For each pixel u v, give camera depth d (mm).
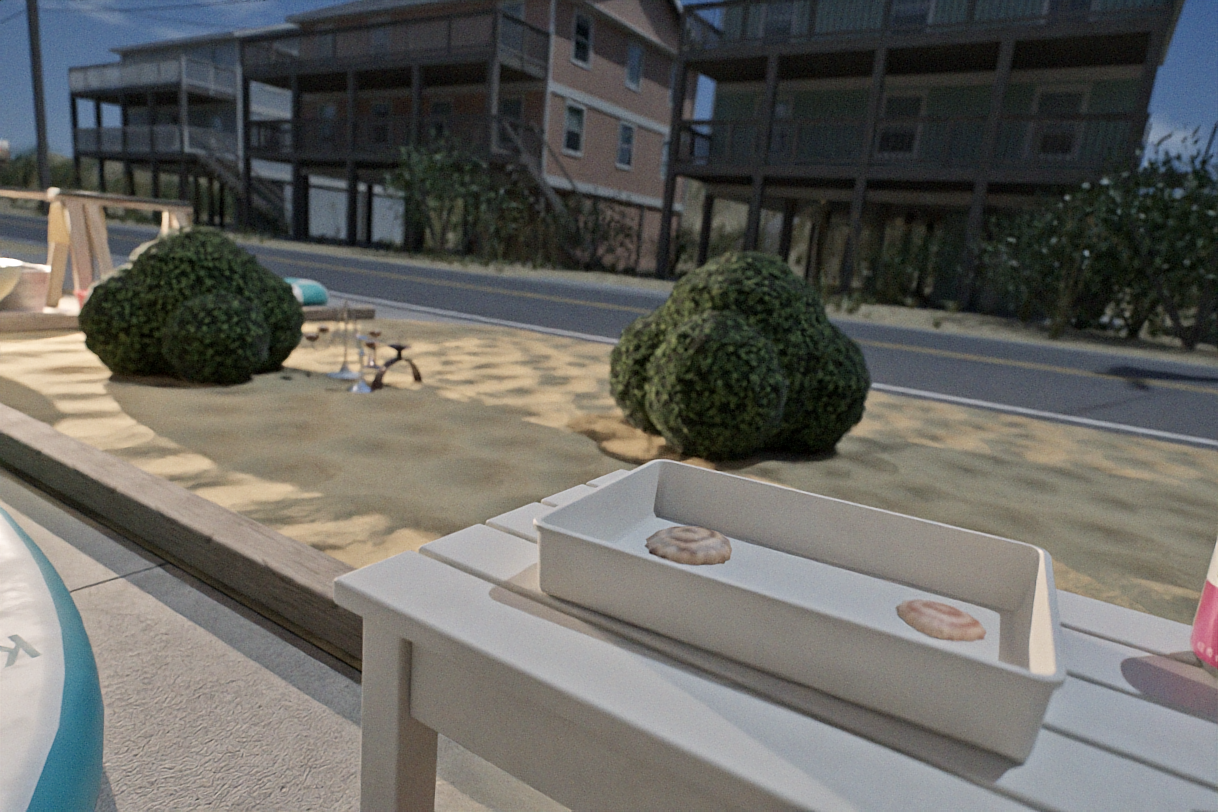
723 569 528
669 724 355
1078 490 2533
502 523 587
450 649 418
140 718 980
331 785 894
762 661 404
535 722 416
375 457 2187
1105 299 11221
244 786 880
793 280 2567
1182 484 2748
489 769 945
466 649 410
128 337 2813
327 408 2713
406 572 488
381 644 471
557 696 377
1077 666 445
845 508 558
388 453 2238
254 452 2131
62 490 1672
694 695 380
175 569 1394
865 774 332
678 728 353
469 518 1782
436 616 435
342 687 1085
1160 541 2078
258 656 1142
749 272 2511
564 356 4504
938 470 2628
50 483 1704
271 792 874
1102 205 10655
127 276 2859
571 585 459
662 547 542
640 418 2718
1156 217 9723
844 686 383
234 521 1418
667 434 2496
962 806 318
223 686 1062
